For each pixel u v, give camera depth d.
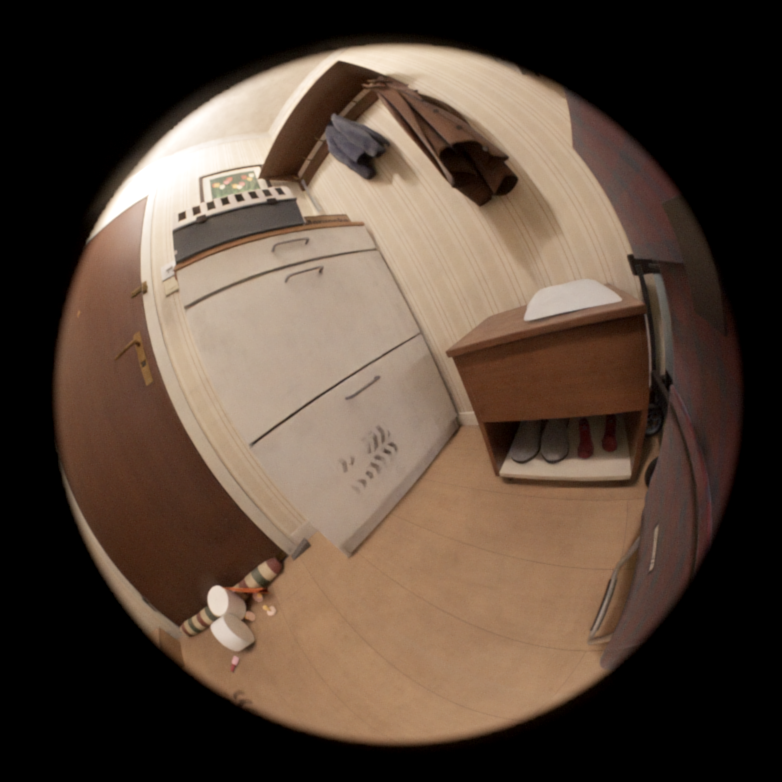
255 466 0.684
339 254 0.686
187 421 0.517
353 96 0.266
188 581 0.334
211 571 0.437
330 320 0.639
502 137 0.269
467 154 0.344
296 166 0.686
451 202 0.536
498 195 0.402
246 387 0.464
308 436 0.563
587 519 0.334
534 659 0.113
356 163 0.538
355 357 0.688
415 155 0.465
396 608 0.374
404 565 0.502
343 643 0.289
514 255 0.530
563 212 0.343
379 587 0.454
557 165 0.243
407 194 0.596
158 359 0.437
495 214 0.482
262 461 0.470
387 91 0.185
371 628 0.328
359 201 0.719
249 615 0.353
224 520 0.554
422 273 0.775
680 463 0.058
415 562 0.499
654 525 0.078
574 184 0.255
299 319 0.572
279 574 0.587
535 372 0.378
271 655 0.216
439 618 0.312
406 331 0.850
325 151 0.575
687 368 0.056
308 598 0.460
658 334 0.295
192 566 0.384
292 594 0.482
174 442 0.475
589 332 0.267
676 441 0.072
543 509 0.448
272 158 0.519
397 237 0.740
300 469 0.535
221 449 0.604
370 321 0.740
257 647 0.234
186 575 0.341
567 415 0.366
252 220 0.434
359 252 0.757
